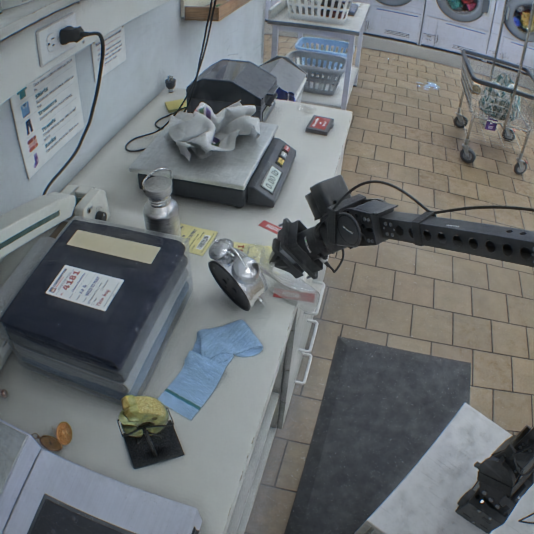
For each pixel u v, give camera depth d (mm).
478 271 2402
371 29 4750
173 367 875
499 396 1847
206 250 1106
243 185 1140
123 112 1503
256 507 1501
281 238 847
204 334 914
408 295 2260
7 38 571
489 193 2944
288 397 1580
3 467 559
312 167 1375
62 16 684
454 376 1914
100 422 775
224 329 943
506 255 533
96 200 1083
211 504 685
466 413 887
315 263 866
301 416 1782
